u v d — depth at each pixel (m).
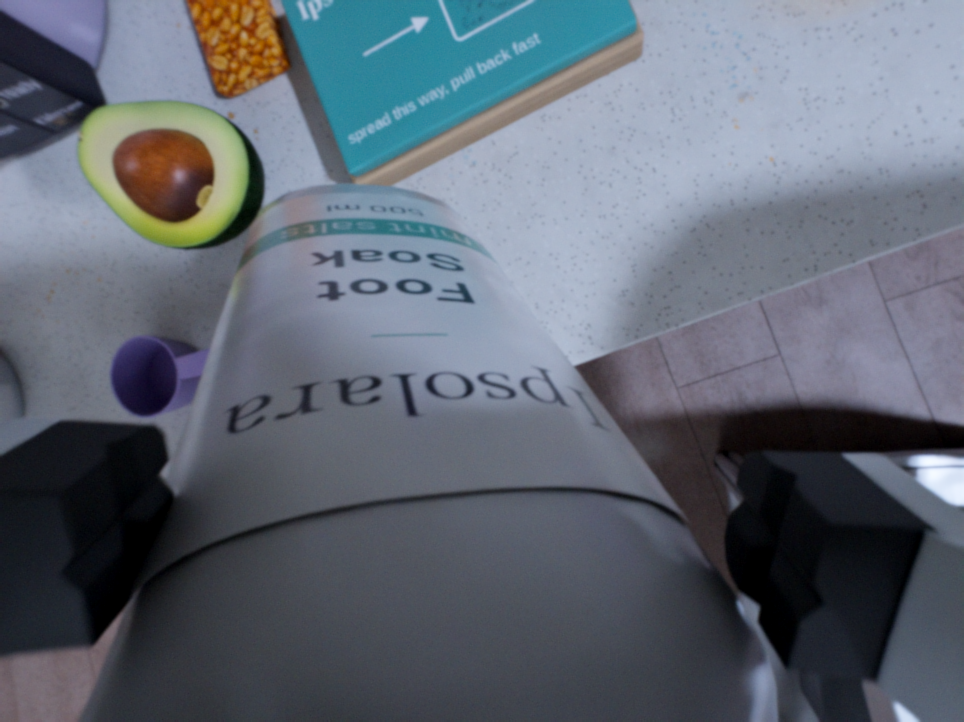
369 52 0.273
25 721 1.518
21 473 0.054
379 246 0.137
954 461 0.915
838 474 0.061
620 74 0.280
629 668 0.051
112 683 0.054
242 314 0.112
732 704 0.054
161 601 0.058
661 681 0.051
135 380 0.336
